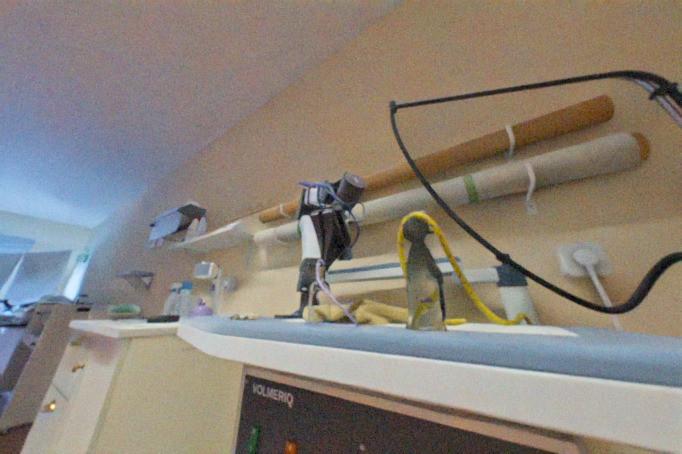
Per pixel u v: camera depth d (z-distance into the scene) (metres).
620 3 0.725
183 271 1.844
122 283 2.643
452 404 0.209
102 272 3.369
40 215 4.698
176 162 2.954
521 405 0.185
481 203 0.754
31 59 1.748
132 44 1.641
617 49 0.687
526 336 0.238
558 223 0.626
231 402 1.009
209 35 1.582
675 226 0.510
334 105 1.439
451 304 0.703
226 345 0.415
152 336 0.831
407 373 0.238
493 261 0.680
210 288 1.523
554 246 0.614
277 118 1.835
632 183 0.571
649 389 0.154
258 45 1.639
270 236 1.168
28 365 1.854
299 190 1.340
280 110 1.855
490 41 0.950
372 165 1.084
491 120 0.832
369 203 0.886
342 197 0.521
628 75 0.568
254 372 0.491
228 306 1.342
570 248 0.560
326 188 0.569
